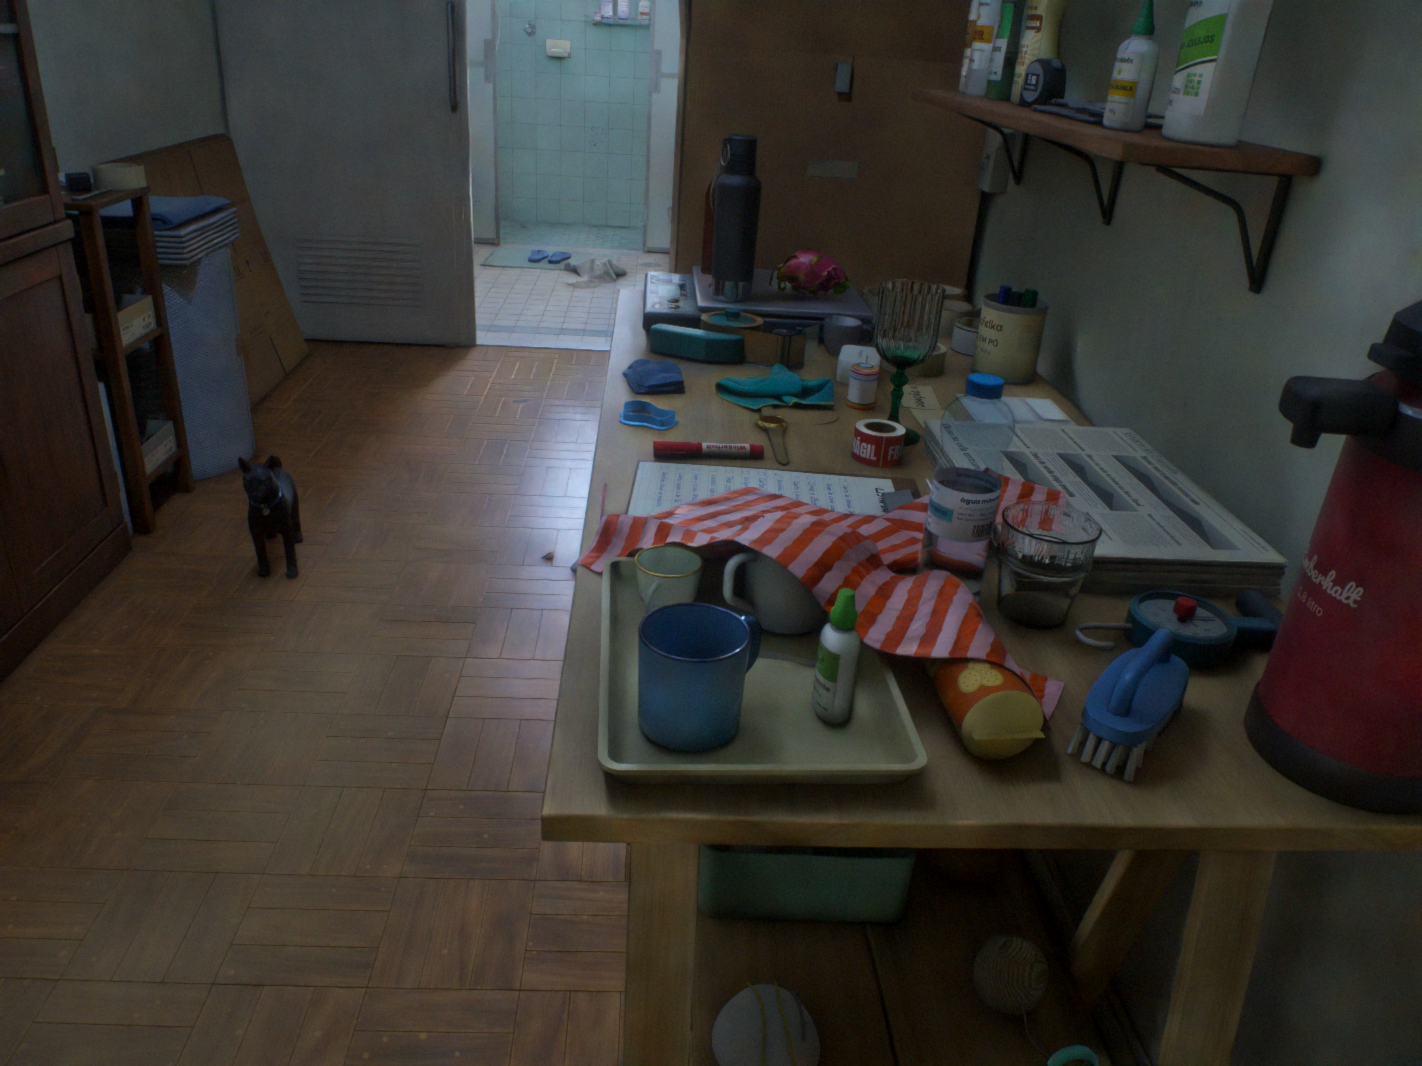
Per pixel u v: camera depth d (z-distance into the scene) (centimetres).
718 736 74.4
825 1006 113.3
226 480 289.1
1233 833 71.9
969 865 130.5
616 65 640.8
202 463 287.4
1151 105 141.0
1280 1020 105.4
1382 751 71.8
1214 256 124.1
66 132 272.9
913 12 190.0
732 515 110.5
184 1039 133.0
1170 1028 97.9
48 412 212.3
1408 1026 87.6
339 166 384.0
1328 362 102.3
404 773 183.3
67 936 146.1
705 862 120.6
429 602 236.7
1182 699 84.0
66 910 150.3
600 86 645.7
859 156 201.8
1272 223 110.7
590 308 486.0
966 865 130.5
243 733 190.2
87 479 228.9
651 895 89.7
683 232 206.8
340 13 361.3
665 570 93.4
